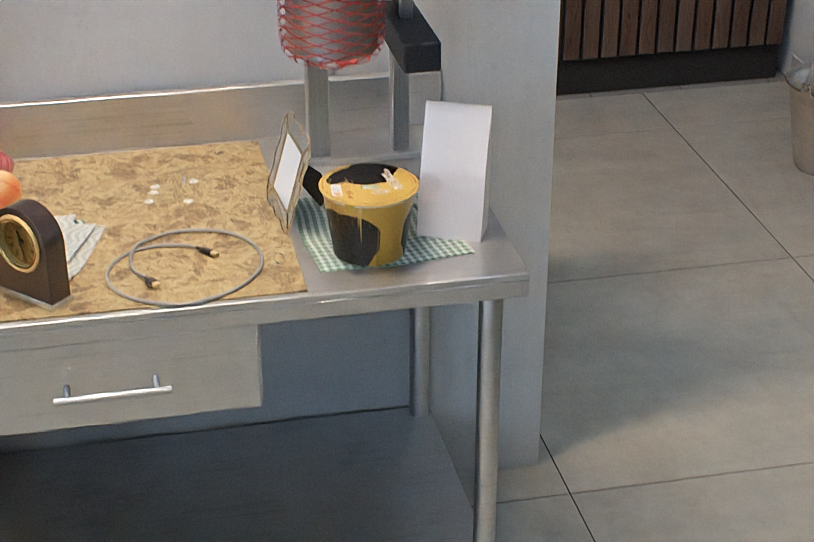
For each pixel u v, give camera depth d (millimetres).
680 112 4978
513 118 2941
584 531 3134
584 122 4913
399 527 2824
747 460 3342
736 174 4578
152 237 2481
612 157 4684
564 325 3834
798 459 3344
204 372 2369
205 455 3020
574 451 3373
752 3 5063
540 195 3029
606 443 3399
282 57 2793
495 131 2946
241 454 3022
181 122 2789
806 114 4467
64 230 2497
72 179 2680
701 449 3378
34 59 2705
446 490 2919
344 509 2871
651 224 4302
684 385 3598
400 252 2424
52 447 3074
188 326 2317
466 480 3284
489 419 2544
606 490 3252
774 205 4400
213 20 2736
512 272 2394
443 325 3123
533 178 3009
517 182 3006
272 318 2339
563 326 3829
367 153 2746
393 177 2422
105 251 2452
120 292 2328
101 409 2363
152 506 2881
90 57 2723
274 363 3086
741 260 4120
